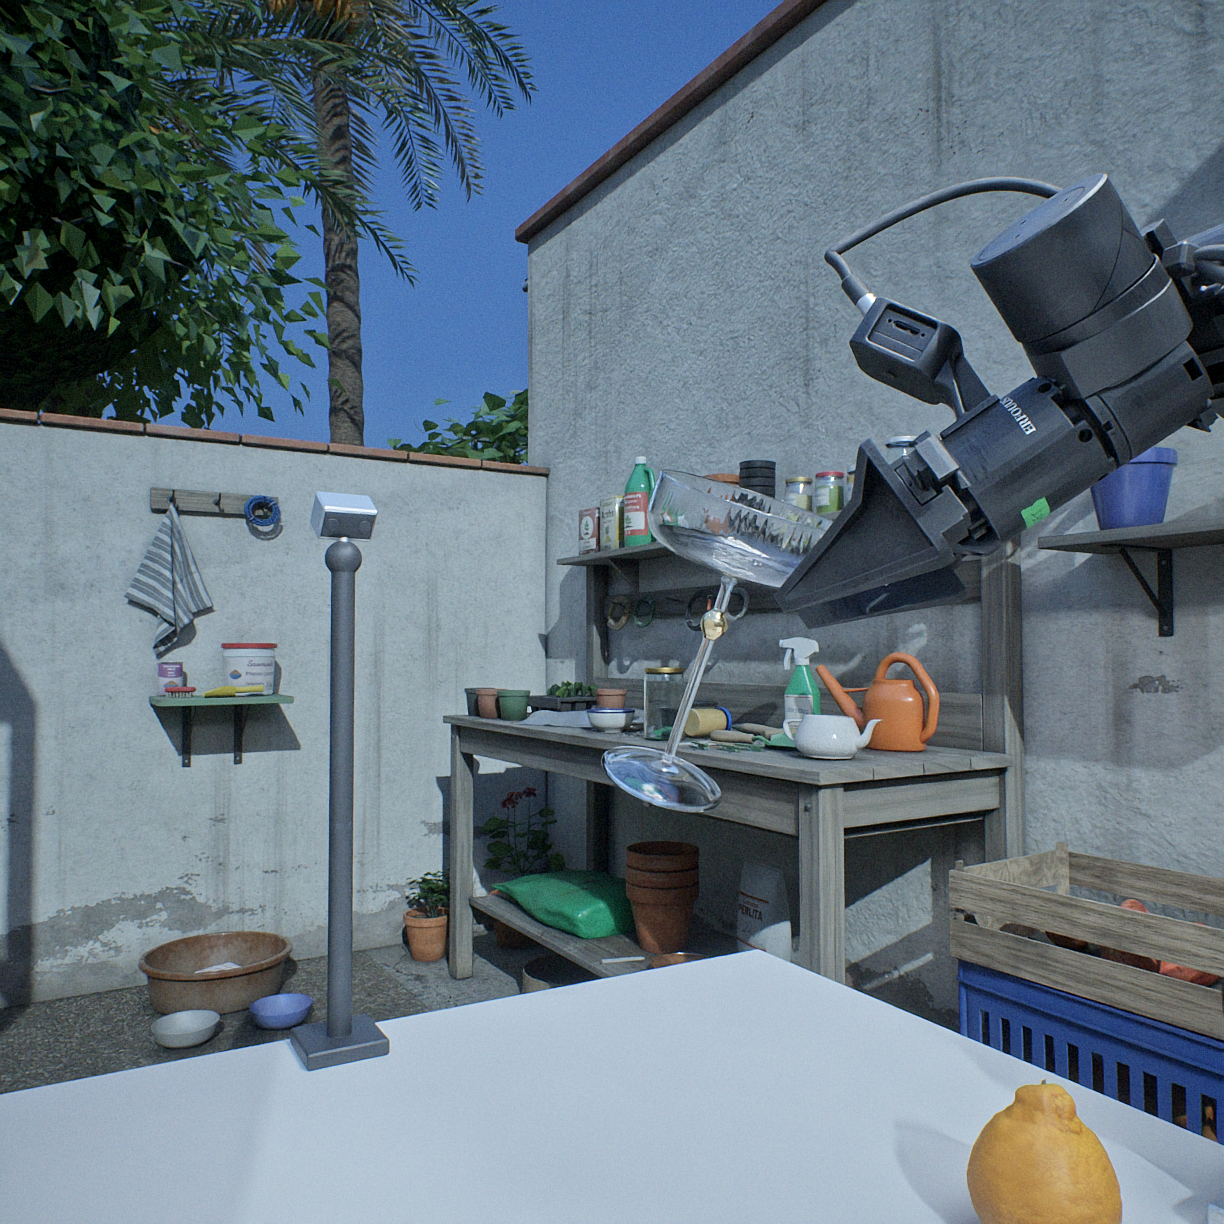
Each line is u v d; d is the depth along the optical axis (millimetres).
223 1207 529
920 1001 2286
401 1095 662
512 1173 562
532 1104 648
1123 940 1474
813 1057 722
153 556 3151
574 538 3752
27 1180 556
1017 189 500
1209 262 412
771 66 2806
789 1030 774
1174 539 1652
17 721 2977
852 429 2508
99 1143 598
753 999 843
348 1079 686
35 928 2986
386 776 3566
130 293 5160
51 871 3011
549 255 3978
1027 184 496
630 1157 580
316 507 742
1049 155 2036
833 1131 611
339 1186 549
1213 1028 1365
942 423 2264
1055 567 2009
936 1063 711
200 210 7880
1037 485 434
